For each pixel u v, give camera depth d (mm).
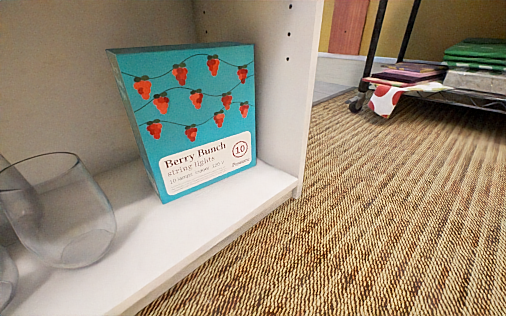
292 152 396
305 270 312
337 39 1141
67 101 362
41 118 348
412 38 943
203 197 369
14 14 292
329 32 1176
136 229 314
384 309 268
